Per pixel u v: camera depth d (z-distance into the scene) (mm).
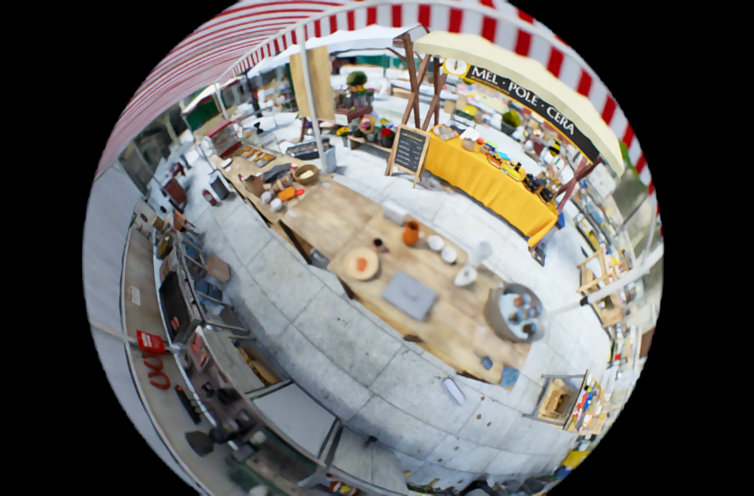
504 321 779
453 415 1297
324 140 3100
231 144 1868
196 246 1888
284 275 1986
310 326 1745
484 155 1983
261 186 1268
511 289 924
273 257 2088
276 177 1459
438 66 1250
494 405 1283
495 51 570
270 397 932
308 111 978
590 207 1876
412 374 1540
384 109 4369
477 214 2436
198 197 2776
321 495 372
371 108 2823
